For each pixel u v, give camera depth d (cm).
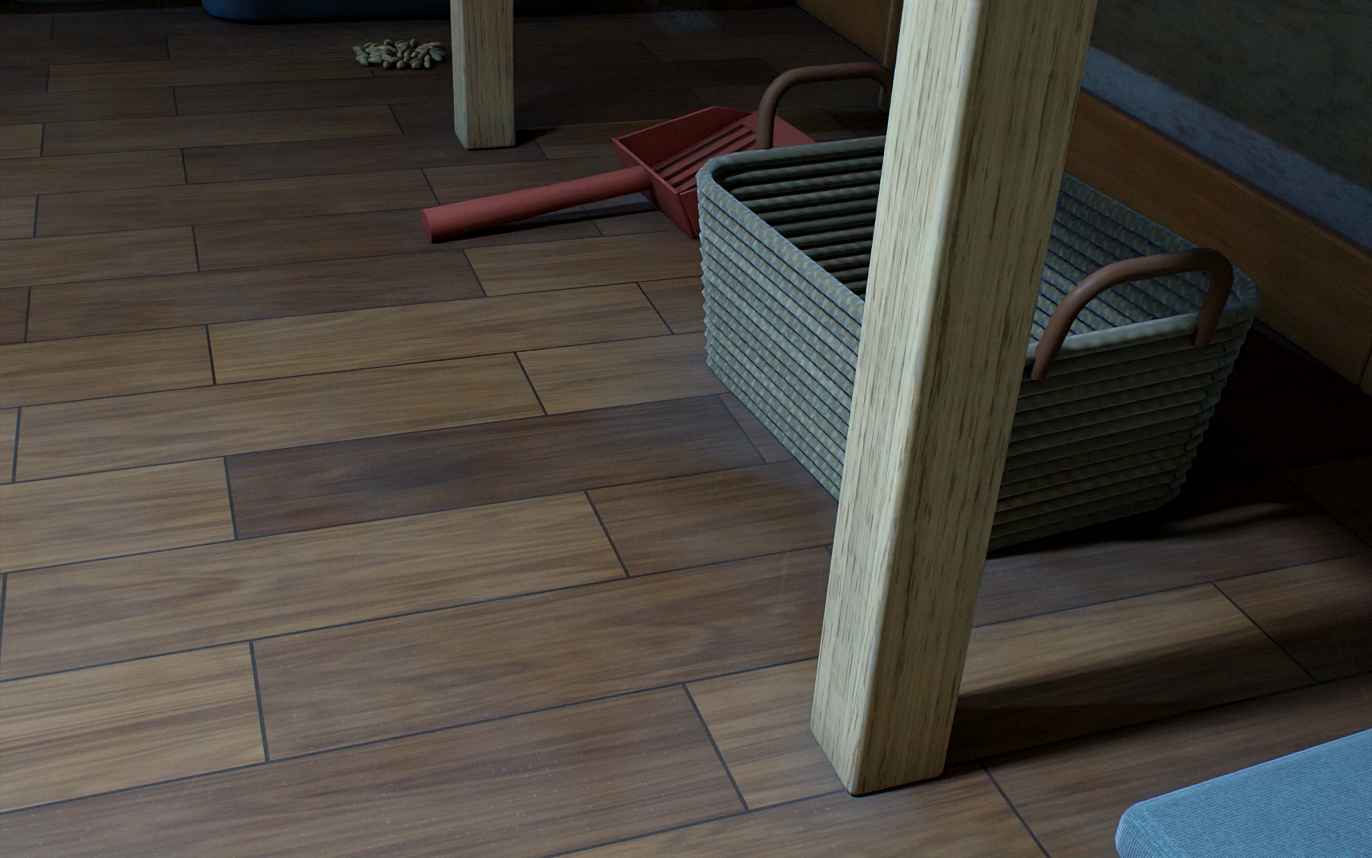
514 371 75.3
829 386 63.4
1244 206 85.4
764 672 55.9
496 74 100.4
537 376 75.0
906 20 38.9
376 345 76.9
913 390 41.6
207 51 119.1
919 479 43.4
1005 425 43.4
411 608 58.0
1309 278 81.2
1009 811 50.3
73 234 86.8
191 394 71.5
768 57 126.6
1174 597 61.6
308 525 62.5
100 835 47.0
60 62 114.5
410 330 78.6
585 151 103.9
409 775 50.1
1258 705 55.8
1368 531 66.8
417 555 61.1
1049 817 50.1
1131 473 64.5
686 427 71.4
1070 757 52.8
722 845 48.2
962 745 53.0
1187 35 89.9
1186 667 57.6
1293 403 77.2
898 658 47.3
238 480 65.2
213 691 53.2
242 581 58.9
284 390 72.3
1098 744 53.4
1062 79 37.7
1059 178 39.3
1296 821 47.3
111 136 101.2
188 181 94.9
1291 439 73.8
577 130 107.7
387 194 95.0
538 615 58.1
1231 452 72.3
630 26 132.6
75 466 65.4
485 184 97.4
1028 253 40.3
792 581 61.0
